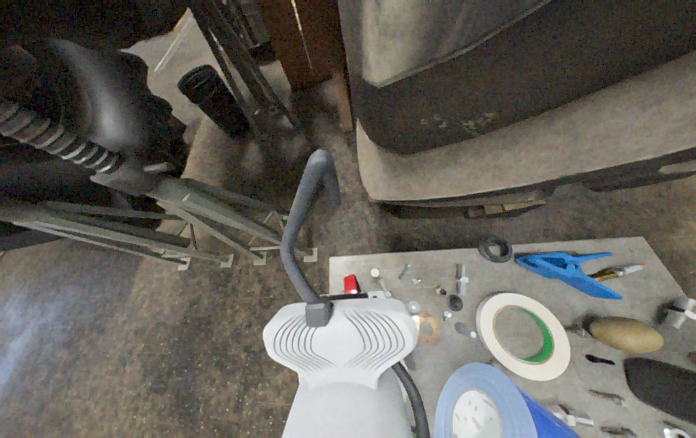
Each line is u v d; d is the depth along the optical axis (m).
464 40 0.064
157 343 0.835
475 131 0.175
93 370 0.842
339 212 0.926
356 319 0.082
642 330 0.190
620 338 0.195
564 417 0.196
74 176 0.798
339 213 0.924
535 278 0.261
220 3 1.309
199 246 1.007
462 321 0.257
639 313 0.227
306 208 0.069
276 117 1.337
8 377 0.910
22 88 0.676
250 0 1.297
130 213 0.652
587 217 0.710
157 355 0.814
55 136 0.234
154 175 0.325
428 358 0.248
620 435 0.189
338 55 0.750
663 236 0.643
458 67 0.122
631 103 0.121
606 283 0.244
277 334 0.084
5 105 0.203
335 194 0.064
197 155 1.335
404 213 0.779
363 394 0.077
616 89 0.122
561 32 0.096
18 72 0.638
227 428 0.662
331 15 0.636
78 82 0.894
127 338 0.873
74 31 0.400
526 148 0.165
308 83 1.385
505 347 0.238
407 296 0.283
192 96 1.024
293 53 1.196
